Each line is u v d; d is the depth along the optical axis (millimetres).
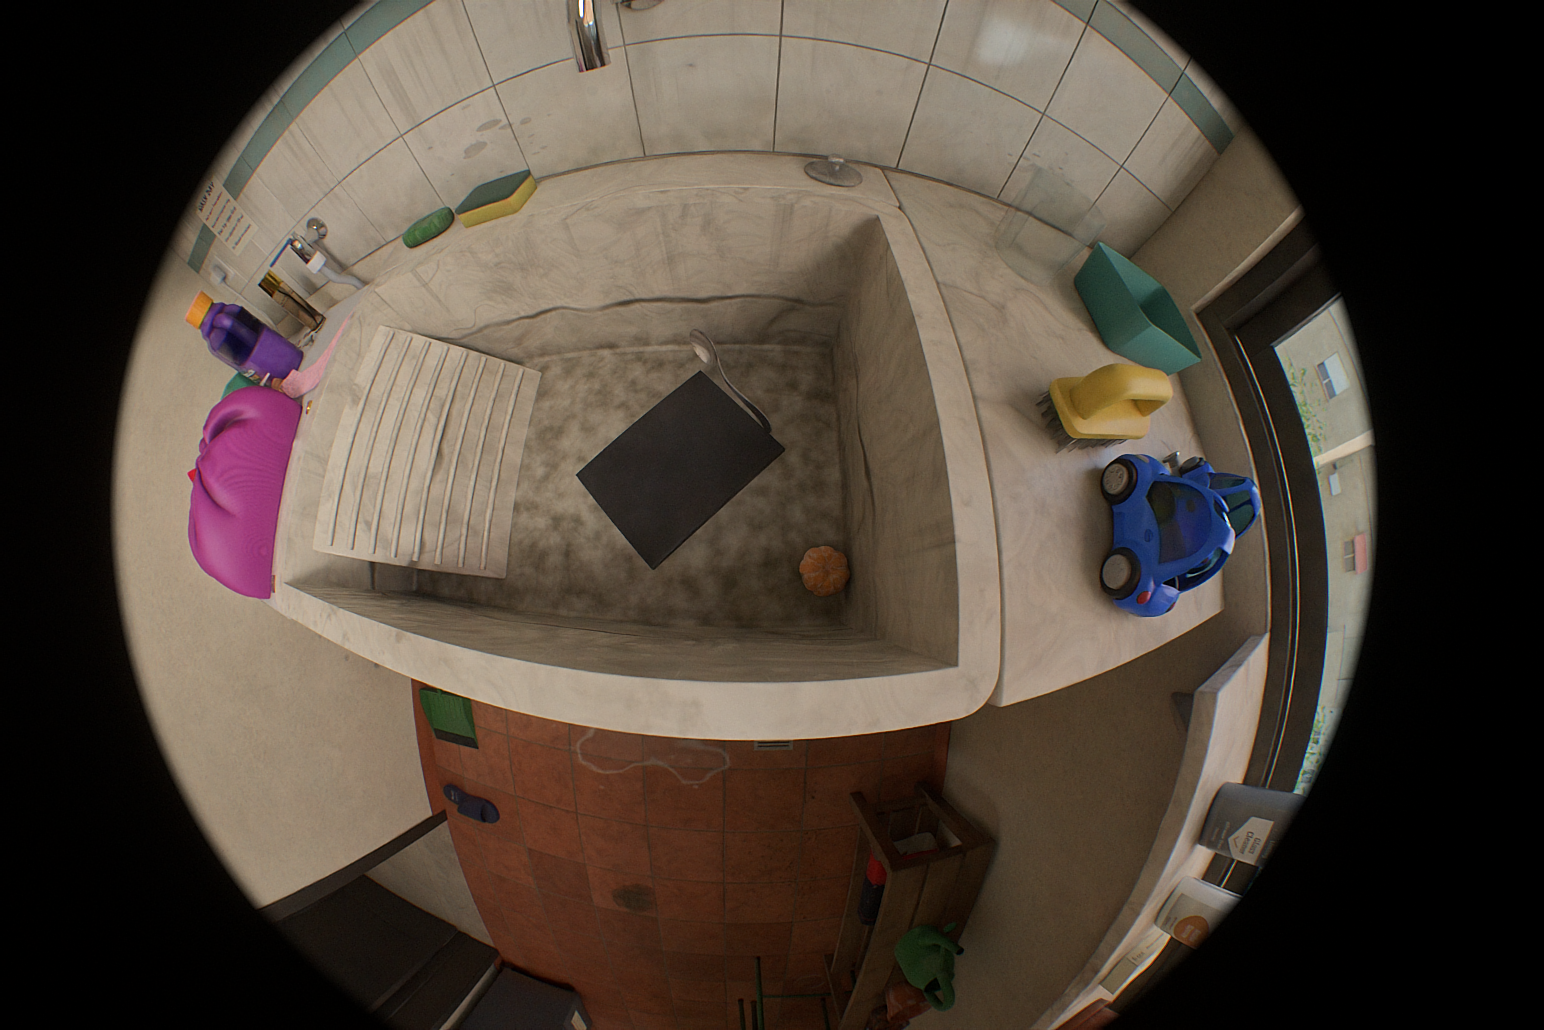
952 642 192
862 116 236
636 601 421
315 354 291
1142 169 130
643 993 572
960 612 189
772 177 288
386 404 320
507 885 729
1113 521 203
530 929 658
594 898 753
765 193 278
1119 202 203
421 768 778
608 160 294
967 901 437
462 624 253
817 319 444
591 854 813
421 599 347
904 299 252
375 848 394
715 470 450
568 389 490
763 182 284
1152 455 219
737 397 485
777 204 276
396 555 316
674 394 476
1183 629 176
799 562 434
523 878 751
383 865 618
